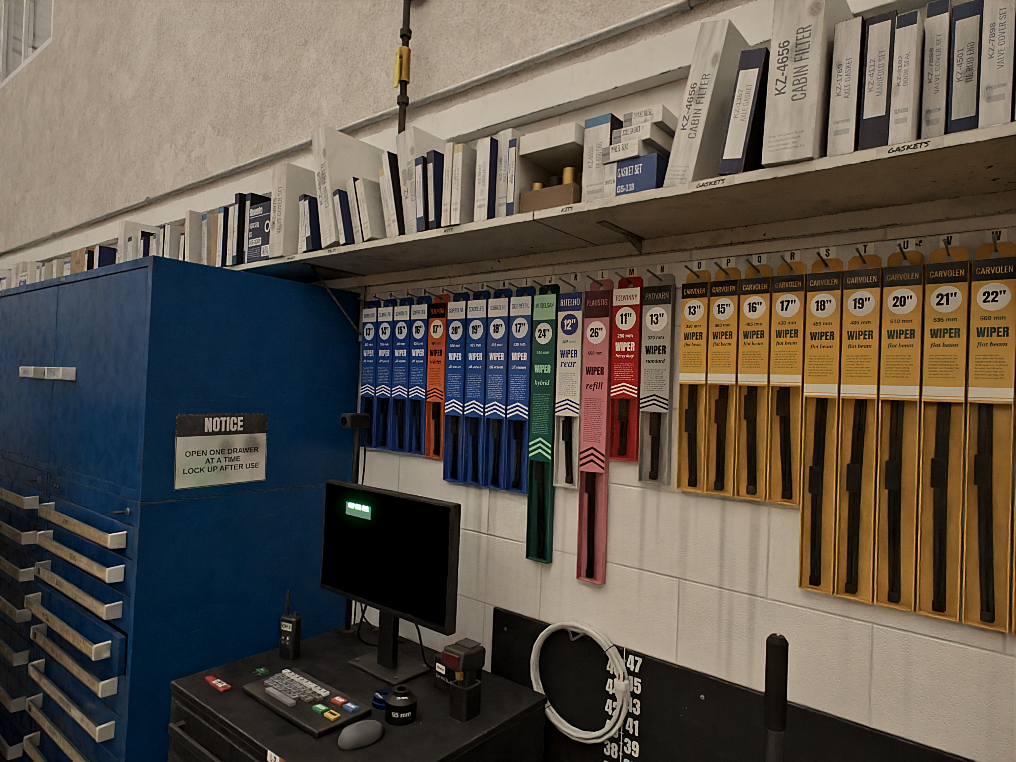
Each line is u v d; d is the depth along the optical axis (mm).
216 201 2964
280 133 2696
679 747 1509
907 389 1233
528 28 1873
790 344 1369
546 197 1495
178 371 1829
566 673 1712
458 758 1396
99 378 1979
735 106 1197
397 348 2162
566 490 1750
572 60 1770
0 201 5338
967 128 1022
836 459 1313
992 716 1161
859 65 1080
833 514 1309
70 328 2156
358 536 1790
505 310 1866
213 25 3105
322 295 2191
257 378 2014
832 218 1337
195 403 1868
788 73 1124
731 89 1327
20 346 2494
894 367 1247
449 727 1471
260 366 2021
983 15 970
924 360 1217
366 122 2294
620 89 1654
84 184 4131
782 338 1379
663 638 1557
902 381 1238
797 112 1111
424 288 2119
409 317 2128
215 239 2544
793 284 1367
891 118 1042
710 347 1478
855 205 1279
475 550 1949
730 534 1465
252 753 1399
